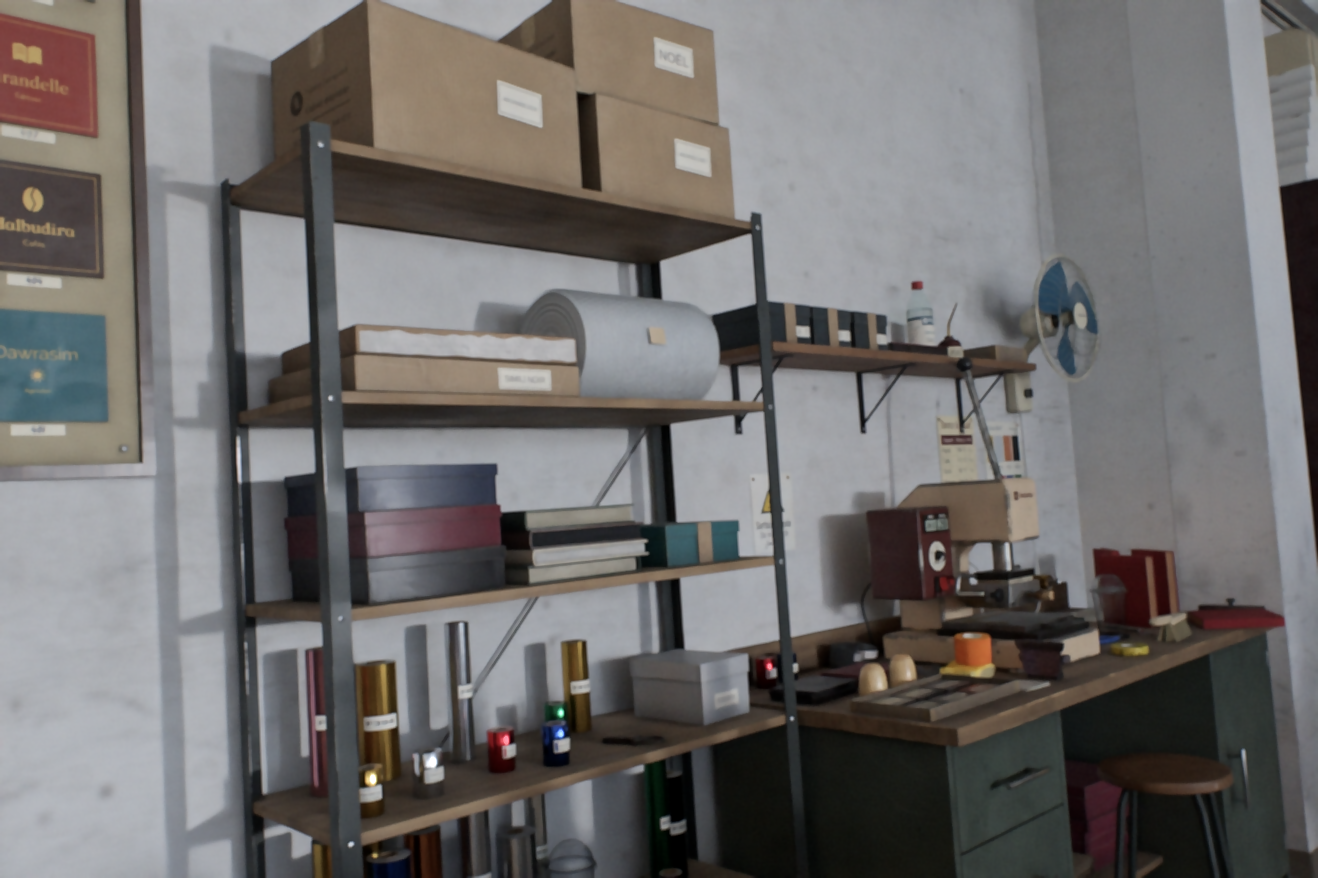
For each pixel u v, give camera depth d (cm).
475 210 195.8
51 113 165.9
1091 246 384.0
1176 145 362.2
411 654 201.3
